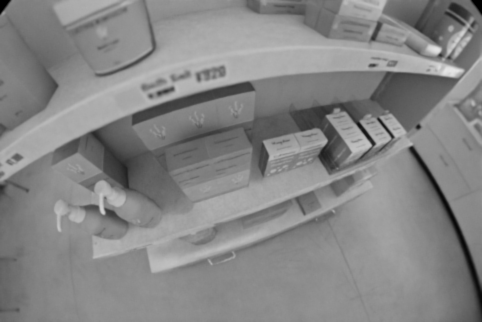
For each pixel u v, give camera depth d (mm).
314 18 172
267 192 444
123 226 375
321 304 808
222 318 787
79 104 113
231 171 337
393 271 854
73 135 133
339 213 1041
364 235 972
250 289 859
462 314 607
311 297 829
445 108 818
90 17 80
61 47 170
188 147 286
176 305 809
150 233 395
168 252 685
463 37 174
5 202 1013
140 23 113
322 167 477
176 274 886
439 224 967
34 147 116
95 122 136
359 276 863
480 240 677
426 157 1113
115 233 347
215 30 172
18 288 694
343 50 156
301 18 209
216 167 304
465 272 757
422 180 1147
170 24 194
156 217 379
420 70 215
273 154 361
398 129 407
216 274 893
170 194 441
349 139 380
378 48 179
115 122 362
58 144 131
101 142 391
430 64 202
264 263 921
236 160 306
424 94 414
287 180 459
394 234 962
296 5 203
